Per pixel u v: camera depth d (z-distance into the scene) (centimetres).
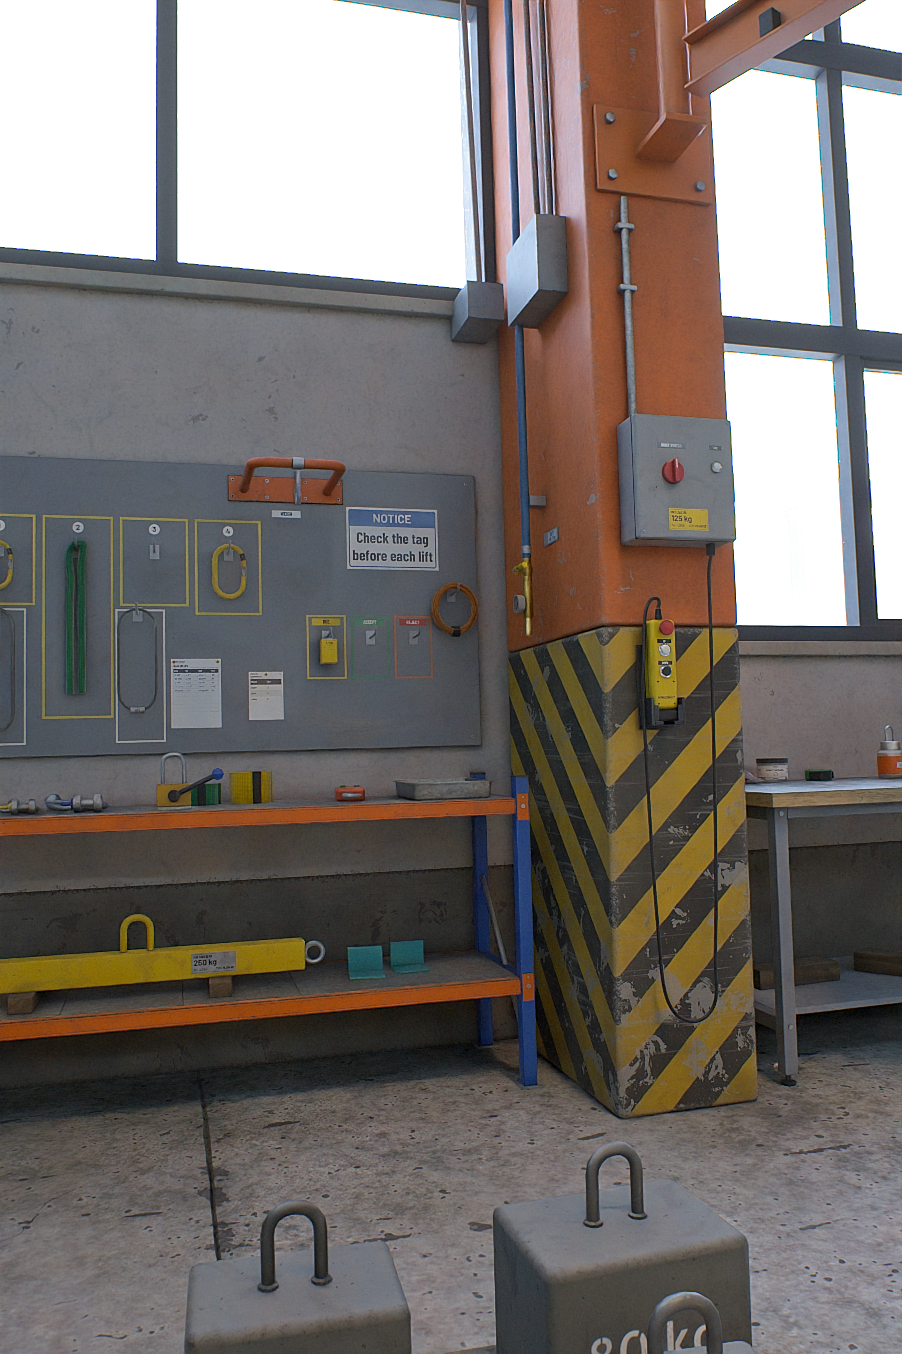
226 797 312.9
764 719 362.9
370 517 329.0
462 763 333.0
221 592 310.5
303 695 319.4
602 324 270.8
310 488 324.1
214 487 316.9
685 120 259.0
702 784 268.7
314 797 319.8
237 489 318.1
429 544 333.5
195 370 319.7
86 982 269.2
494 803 287.3
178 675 309.9
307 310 330.4
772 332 373.8
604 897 264.3
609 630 265.0
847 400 380.8
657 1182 134.7
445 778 320.0
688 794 267.4
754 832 358.7
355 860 321.7
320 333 331.0
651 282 275.5
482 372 344.6
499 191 342.7
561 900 293.5
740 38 249.4
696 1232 120.5
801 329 377.2
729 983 266.6
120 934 274.9
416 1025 322.9
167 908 306.0
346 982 285.7
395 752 327.5
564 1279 112.3
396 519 331.2
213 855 310.6
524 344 320.1
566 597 288.1
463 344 343.6
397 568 330.1
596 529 267.6
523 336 306.1
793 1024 279.5
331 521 325.7
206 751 310.6
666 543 265.9
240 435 321.9
